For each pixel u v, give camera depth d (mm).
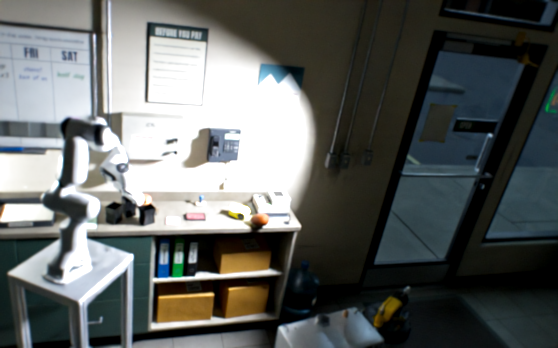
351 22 2594
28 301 2489
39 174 2516
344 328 2094
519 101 3218
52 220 2356
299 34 2545
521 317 3689
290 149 2877
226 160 2744
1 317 2488
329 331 2063
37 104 2331
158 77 2439
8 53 2187
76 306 1906
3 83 2242
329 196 3137
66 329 2646
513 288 4055
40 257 2097
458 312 3623
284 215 2829
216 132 2641
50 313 2564
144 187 2726
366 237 3414
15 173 2478
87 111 2415
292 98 2713
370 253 3506
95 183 2630
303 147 2896
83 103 2390
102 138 1914
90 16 2219
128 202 2517
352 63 2695
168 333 2967
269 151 2843
